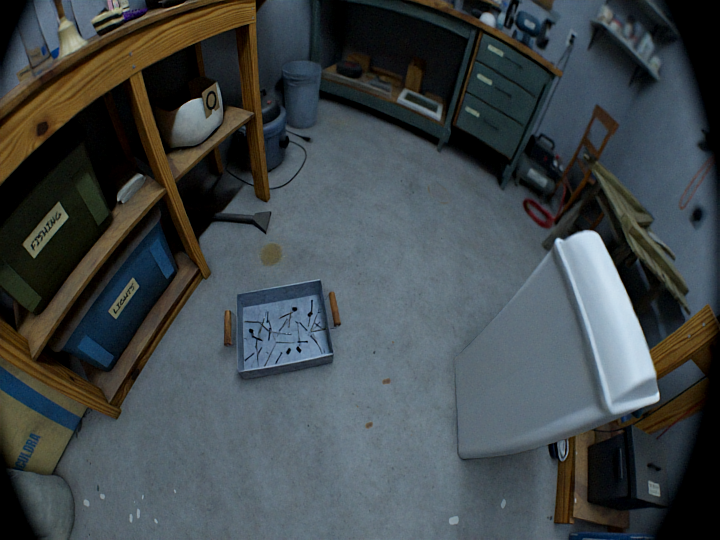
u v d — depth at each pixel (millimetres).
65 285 405
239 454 661
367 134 1796
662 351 363
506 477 673
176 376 747
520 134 1369
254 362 837
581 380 320
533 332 497
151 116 501
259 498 599
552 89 1435
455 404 831
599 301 320
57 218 349
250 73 822
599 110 1125
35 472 310
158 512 489
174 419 666
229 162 1443
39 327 324
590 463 562
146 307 751
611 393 250
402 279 1117
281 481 640
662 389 525
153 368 738
